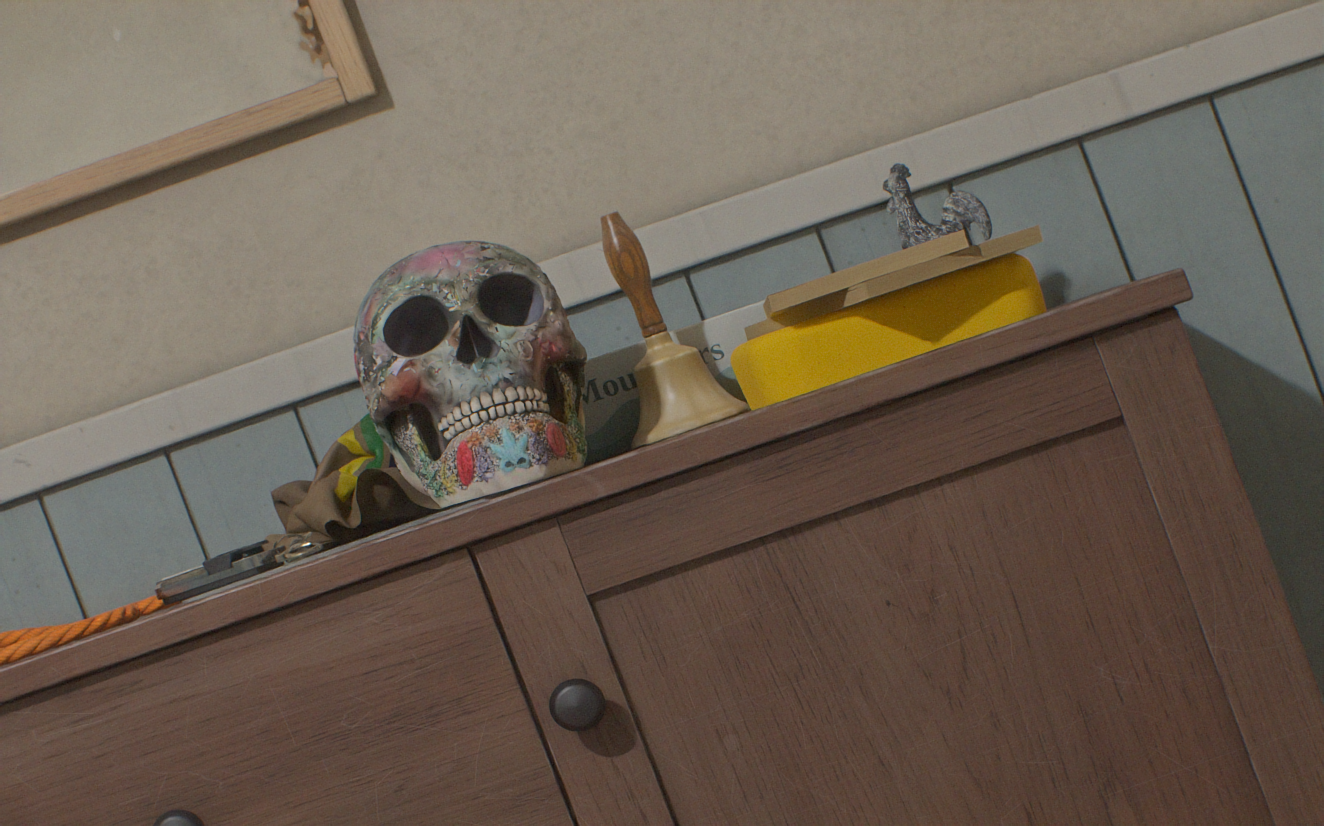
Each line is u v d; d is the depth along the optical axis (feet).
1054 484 7.856
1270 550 9.192
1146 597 7.868
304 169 9.198
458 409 7.912
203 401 9.181
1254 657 7.845
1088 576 7.867
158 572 9.250
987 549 7.868
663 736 7.907
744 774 7.908
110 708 7.900
